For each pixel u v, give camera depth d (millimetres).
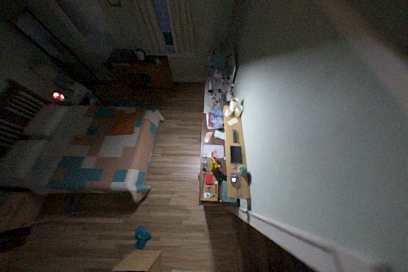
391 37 275
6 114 1921
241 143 1329
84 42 2674
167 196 2271
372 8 308
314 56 475
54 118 2159
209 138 1833
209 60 2601
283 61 671
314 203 461
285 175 634
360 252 322
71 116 2307
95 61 3076
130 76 2944
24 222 1855
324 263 401
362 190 320
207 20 2306
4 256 1833
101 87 3445
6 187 1923
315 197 457
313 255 442
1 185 1811
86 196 2263
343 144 367
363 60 324
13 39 2008
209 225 2084
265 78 878
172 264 1871
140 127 2217
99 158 1973
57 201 2226
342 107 372
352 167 343
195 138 2782
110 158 1974
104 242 1979
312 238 436
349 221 348
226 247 1961
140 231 2000
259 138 958
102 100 3243
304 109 518
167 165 2517
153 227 2068
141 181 2036
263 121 895
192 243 1980
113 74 3062
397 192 262
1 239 1923
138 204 2213
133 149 2037
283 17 679
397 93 256
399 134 261
